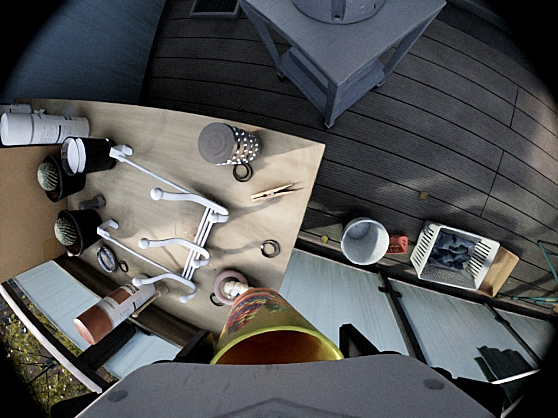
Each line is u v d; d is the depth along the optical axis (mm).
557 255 826
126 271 485
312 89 850
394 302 886
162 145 370
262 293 185
